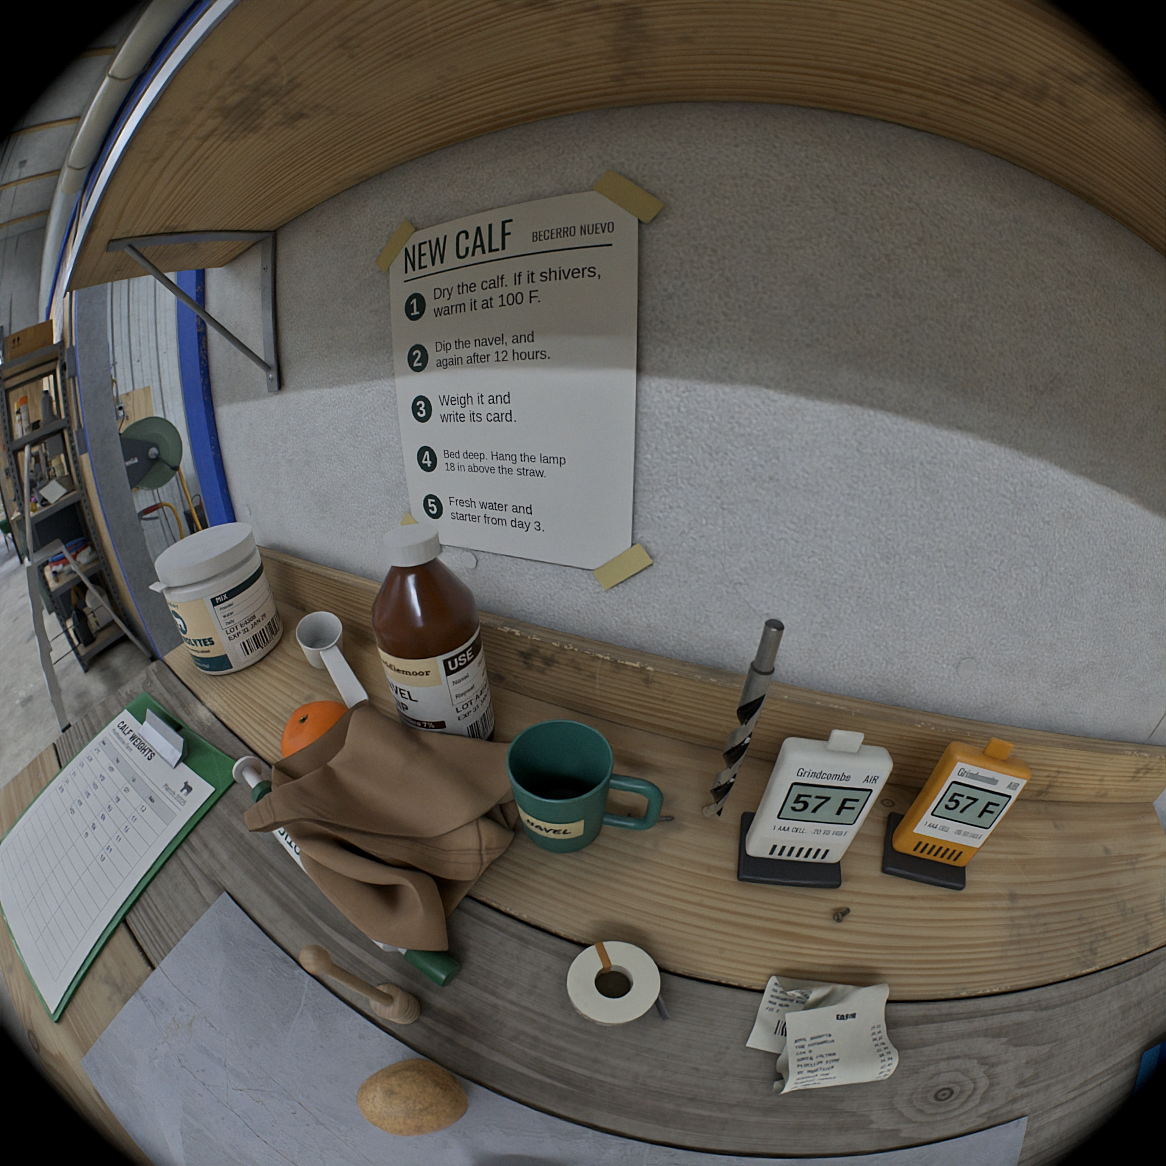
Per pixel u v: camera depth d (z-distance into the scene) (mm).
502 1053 135
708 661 327
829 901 209
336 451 373
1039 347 145
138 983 87
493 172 211
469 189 221
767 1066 123
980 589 223
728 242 195
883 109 106
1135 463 133
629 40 97
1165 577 140
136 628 1661
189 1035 78
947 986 133
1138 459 130
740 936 197
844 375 208
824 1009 135
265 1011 118
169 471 1462
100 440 939
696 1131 94
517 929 203
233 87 61
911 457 211
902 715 262
